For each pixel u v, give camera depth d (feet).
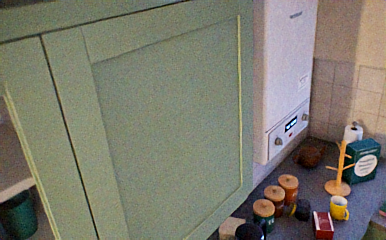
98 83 1.958
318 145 7.509
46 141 1.766
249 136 3.529
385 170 6.543
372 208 5.655
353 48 6.521
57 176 1.868
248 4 2.917
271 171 6.770
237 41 2.970
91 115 1.944
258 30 3.502
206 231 3.313
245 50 3.060
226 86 3.008
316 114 7.604
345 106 7.062
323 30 6.785
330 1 6.477
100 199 2.151
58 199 1.909
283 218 5.593
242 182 3.664
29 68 1.608
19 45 1.547
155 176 2.554
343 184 6.177
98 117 1.985
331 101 7.234
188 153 2.809
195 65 2.602
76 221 2.046
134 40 2.054
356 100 6.852
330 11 6.549
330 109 7.322
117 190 2.248
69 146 1.881
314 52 7.095
